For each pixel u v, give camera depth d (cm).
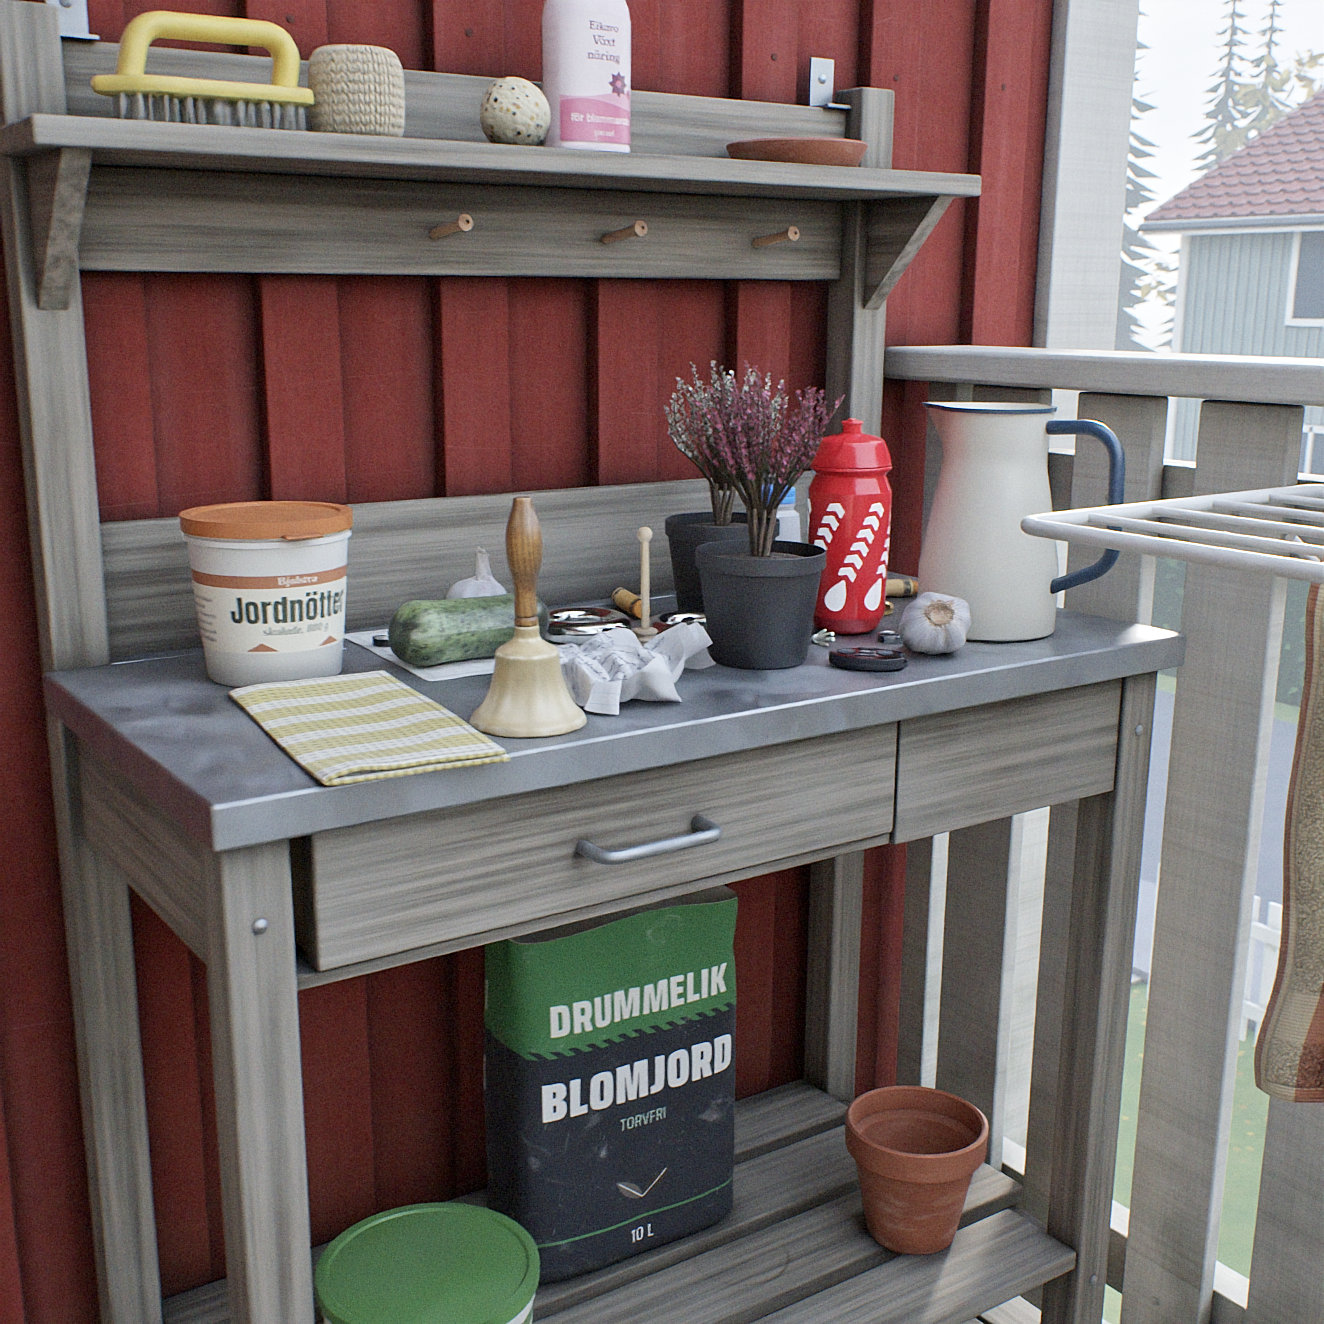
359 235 134.7
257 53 129.1
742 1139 175.0
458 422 146.2
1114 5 182.1
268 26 118.3
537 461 154.3
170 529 130.6
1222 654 143.9
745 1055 183.5
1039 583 136.6
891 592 156.7
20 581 129.1
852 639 138.2
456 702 116.1
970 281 179.7
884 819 127.3
